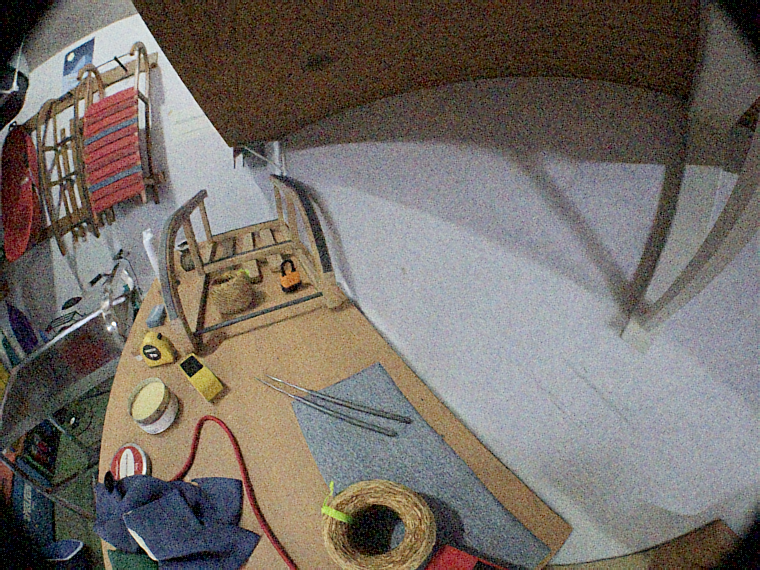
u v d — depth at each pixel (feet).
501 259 0.633
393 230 1.064
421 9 0.181
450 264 0.820
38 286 1.696
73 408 2.042
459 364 0.926
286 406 0.995
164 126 2.803
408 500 0.493
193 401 0.929
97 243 2.754
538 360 0.597
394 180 0.944
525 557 0.395
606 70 0.193
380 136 0.924
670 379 0.262
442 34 0.249
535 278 0.554
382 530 0.560
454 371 0.967
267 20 0.171
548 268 0.514
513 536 0.480
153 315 1.370
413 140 0.773
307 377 1.149
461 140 0.609
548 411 0.587
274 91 0.538
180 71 0.219
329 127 1.320
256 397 1.017
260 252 2.133
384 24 0.227
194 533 0.368
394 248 1.101
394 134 0.846
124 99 1.610
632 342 0.326
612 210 0.340
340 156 1.303
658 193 0.243
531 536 0.461
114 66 1.337
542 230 0.501
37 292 1.687
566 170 0.399
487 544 0.475
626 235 0.327
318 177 1.728
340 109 1.026
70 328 1.249
